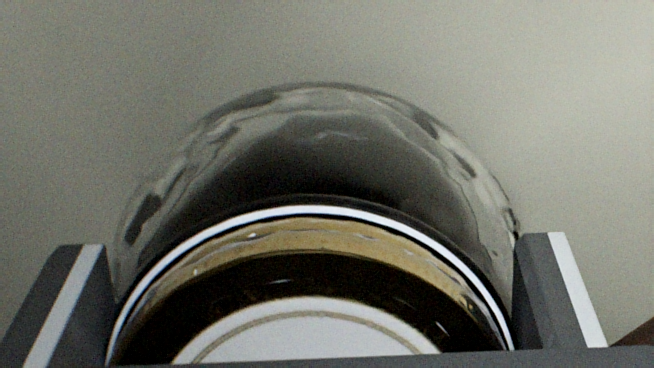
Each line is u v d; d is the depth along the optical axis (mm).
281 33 255
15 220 263
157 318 183
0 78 250
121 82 254
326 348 190
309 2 253
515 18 260
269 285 184
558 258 207
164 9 249
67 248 204
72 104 255
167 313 183
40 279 193
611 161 277
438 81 264
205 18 251
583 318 187
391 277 186
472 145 271
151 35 251
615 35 265
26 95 253
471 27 260
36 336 176
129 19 249
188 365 150
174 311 183
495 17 260
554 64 266
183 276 184
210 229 194
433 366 152
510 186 276
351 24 256
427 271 190
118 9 248
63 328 178
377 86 262
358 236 190
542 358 155
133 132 259
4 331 274
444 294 189
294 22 254
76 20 248
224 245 190
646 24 265
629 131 275
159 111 258
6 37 247
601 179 279
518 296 212
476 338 192
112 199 264
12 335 176
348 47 258
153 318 183
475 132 270
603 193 280
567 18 262
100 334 202
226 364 150
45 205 263
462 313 190
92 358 195
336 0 253
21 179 260
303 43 256
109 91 255
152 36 251
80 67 252
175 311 183
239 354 188
